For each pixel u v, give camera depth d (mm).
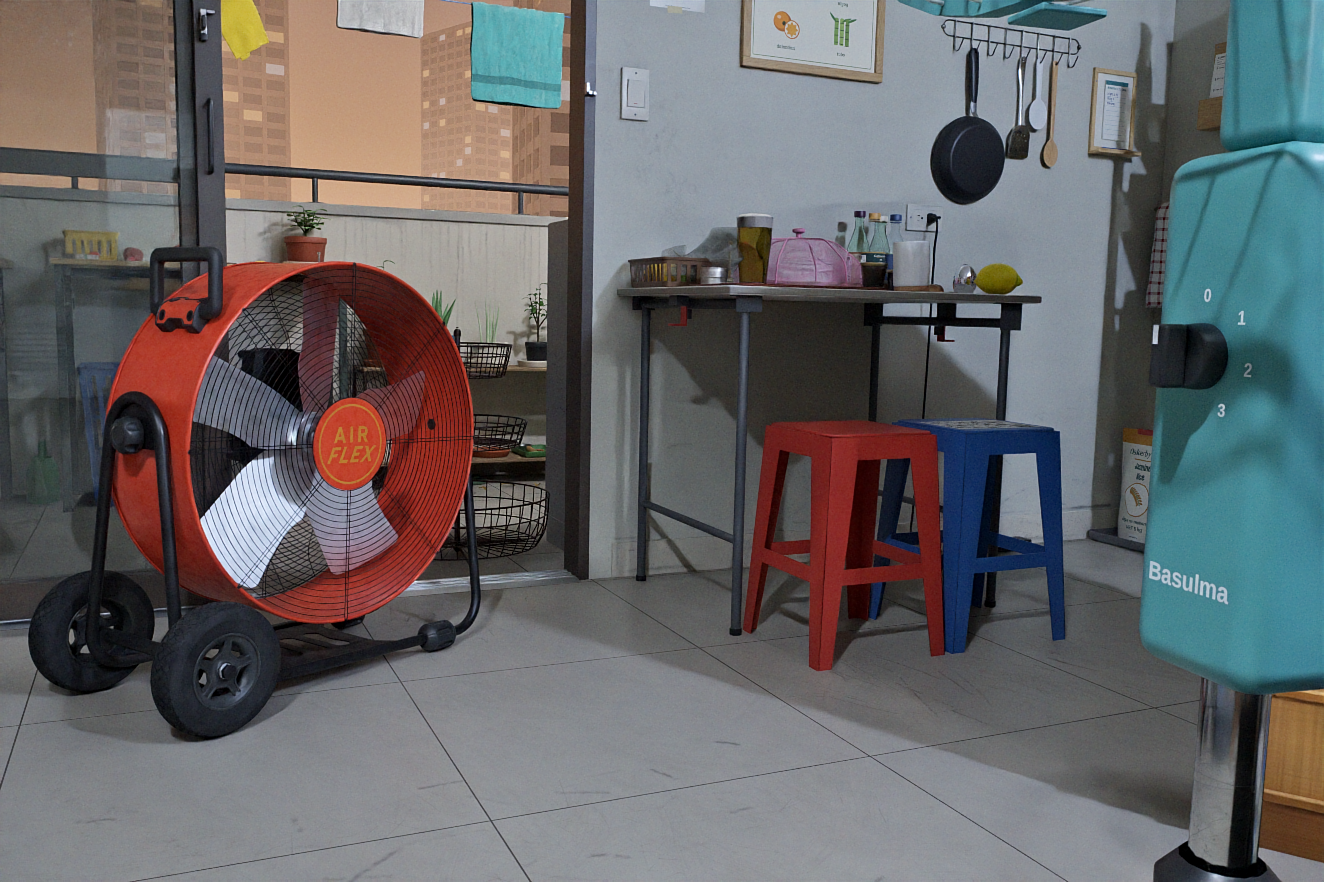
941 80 3103
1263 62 425
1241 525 424
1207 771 461
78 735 1745
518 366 4433
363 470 2042
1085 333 3423
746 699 1975
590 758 1700
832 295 2325
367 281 2133
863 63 2986
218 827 1449
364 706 1899
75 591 1885
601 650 2243
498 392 4541
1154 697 2033
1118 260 3444
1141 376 3538
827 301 2973
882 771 1675
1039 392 3375
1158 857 1424
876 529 3176
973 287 2700
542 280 4563
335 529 2158
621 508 2853
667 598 2662
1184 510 451
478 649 2231
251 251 4098
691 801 1558
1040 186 3287
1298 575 421
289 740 1744
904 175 3089
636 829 1470
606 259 2760
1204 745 462
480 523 3542
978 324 2650
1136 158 3426
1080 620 2547
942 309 2810
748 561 3015
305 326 1909
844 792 1598
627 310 2798
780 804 1554
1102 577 2982
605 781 1618
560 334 3135
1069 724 1888
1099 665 2216
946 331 3207
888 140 3054
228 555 1950
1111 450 3522
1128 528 3415
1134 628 2490
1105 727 1877
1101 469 3514
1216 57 3272
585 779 1623
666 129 2785
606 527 2842
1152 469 470
